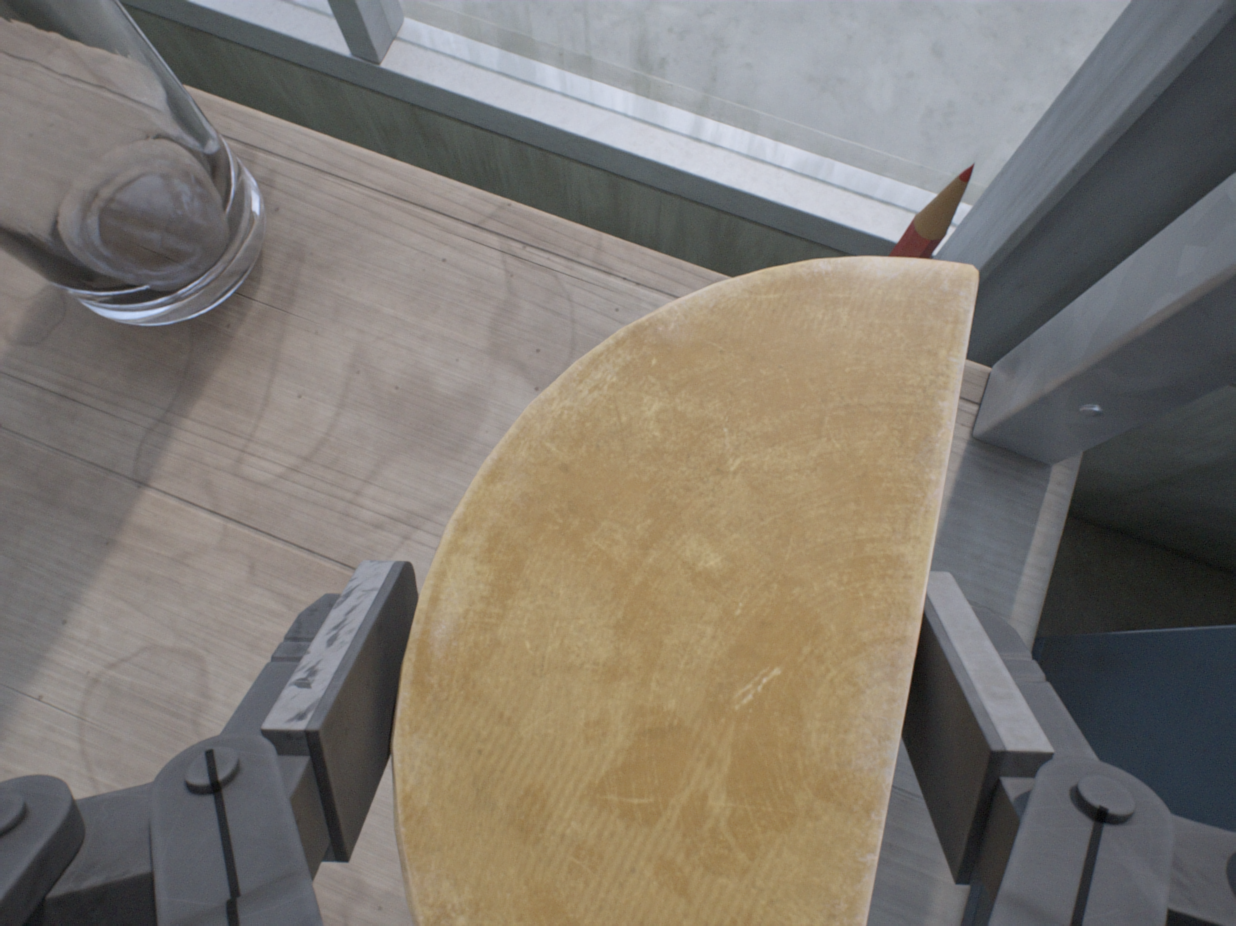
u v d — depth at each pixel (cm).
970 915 86.9
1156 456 87.9
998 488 28.0
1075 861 7.3
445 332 29.5
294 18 75.9
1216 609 110.4
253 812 7.8
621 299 29.8
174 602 27.2
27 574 27.4
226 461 28.3
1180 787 63.8
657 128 72.9
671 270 30.0
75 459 28.4
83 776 25.8
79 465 28.3
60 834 7.7
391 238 30.4
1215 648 65.6
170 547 27.6
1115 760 72.7
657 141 72.6
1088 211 50.5
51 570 27.4
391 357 29.2
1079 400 23.2
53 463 28.3
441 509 27.9
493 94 73.8
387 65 74.6
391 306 29.7
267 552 27.5
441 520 27.8
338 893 25.0
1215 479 87.8
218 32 79.5
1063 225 52.5
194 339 29.4
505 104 73.6
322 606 11.6
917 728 11.0
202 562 27.5
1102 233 51.8
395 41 75.2
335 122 87.0
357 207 30.7
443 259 30.2
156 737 26.1
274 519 27.8
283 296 29.8
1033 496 27.9
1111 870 7.2
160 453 28.4
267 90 86.1
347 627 10.6
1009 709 9.2
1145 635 75.1
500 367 29.1
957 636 10.3
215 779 8.0
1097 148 39.8
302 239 30.4
